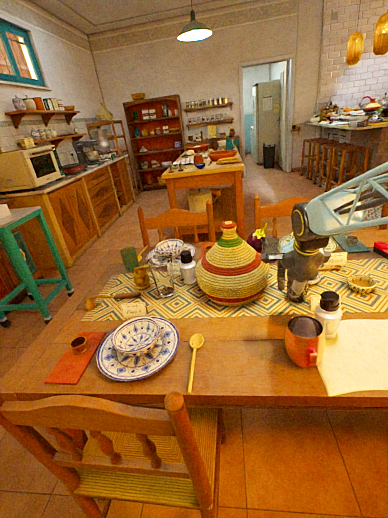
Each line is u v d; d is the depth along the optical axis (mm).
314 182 4690
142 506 1043
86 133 4309
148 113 5393
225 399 625
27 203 2682
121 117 5613
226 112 5365
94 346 804
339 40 4664
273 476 1071
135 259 1188
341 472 1053
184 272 1016
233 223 859
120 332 780
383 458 1074
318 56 4825
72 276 2820
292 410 1291
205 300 942
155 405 751
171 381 669
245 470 1101
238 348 734
